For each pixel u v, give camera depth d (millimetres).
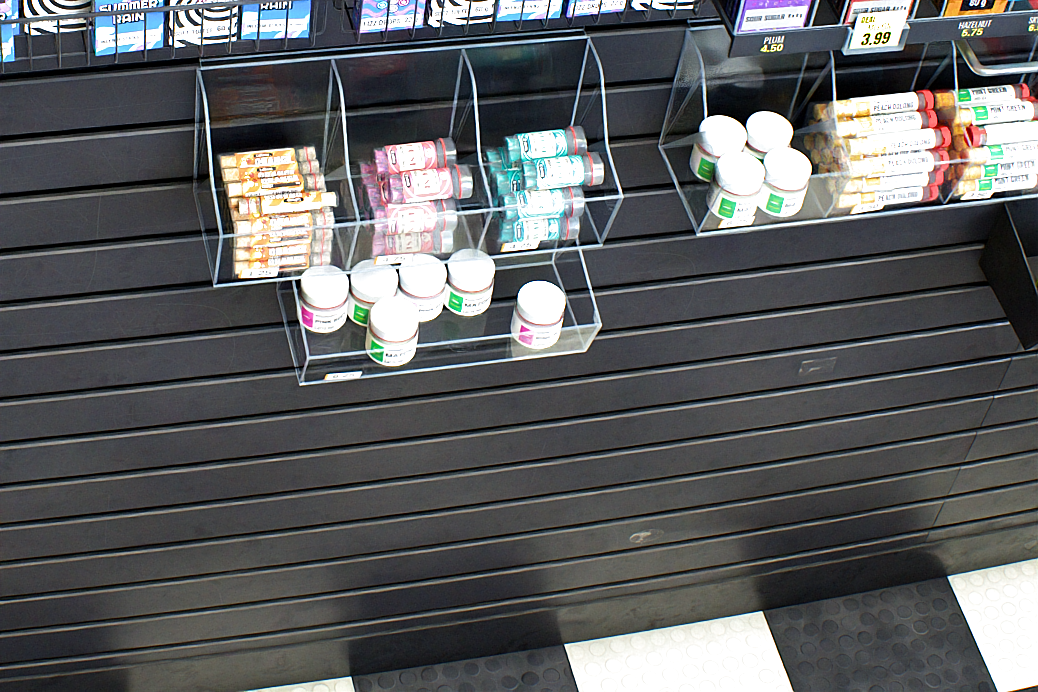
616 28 1956
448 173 1876
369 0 1657
